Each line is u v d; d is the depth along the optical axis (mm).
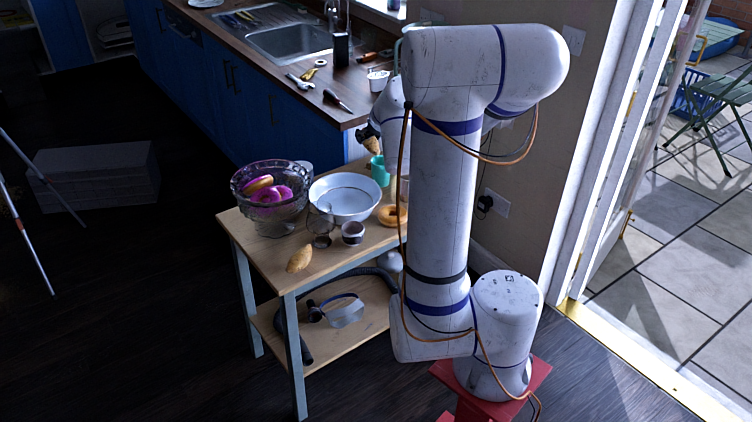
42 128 3810
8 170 3388
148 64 4229
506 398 1317
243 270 1985
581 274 2471
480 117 954
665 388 2194
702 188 3328
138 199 3109
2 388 2161
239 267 1966
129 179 3021
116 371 2231
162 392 2156
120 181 3018
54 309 2491
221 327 2420
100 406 2104
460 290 1147
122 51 4687
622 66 1842
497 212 2459
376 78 2210
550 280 2484
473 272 2719
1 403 2109
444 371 1393
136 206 3113
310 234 1783
